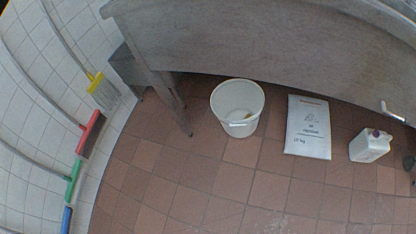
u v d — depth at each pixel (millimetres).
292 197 894
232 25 336
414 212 710
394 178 855
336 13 232
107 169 1031
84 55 641
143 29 377
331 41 296
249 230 836
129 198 936
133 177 997
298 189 910
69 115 622
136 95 1169
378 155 795
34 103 383
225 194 928
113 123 1060
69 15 395
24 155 325
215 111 927
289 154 1002
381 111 407
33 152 411
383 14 165
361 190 863
